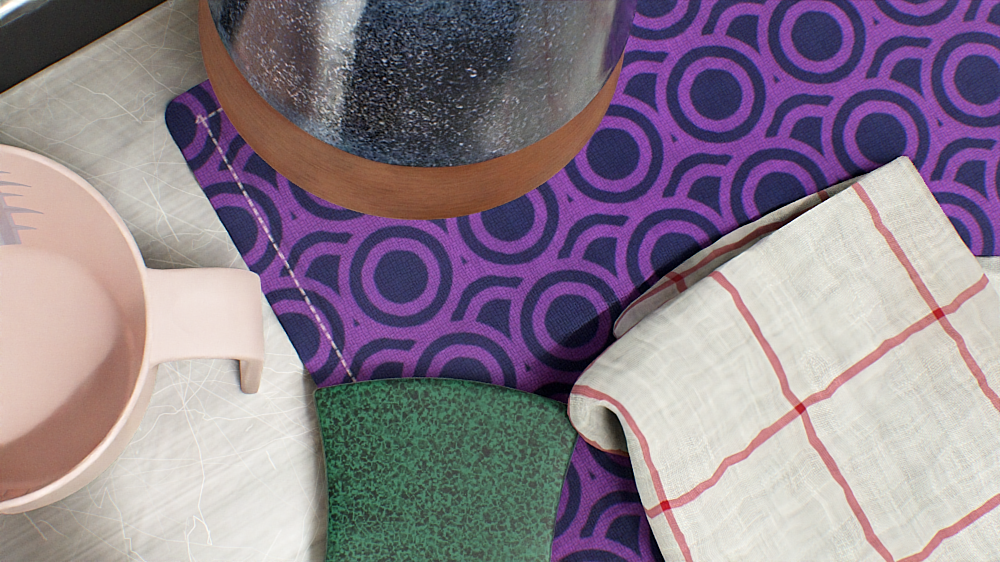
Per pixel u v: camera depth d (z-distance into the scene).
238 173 0.604
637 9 0.618
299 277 0.599
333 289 0.599
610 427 0.577
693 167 0.610
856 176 0.612
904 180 0.601
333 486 0.562
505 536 0.562
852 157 0.613
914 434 0.583
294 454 0.595
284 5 0.418
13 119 0.608
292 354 0.600
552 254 0.604
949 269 0.597
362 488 0.563
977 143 0.615
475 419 0.567
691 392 0.562
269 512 0.592
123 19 0.621
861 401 0.583
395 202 0.467
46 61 0.617
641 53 0.615
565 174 0.608
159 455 0.593
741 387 0.572
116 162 0.607
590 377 0.560
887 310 0.591
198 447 0.594
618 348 0.566
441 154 0.447
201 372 0.598
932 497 0.580
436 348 0.598
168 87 0.612
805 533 0.572
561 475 0.566
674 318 0.571
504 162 0.459
